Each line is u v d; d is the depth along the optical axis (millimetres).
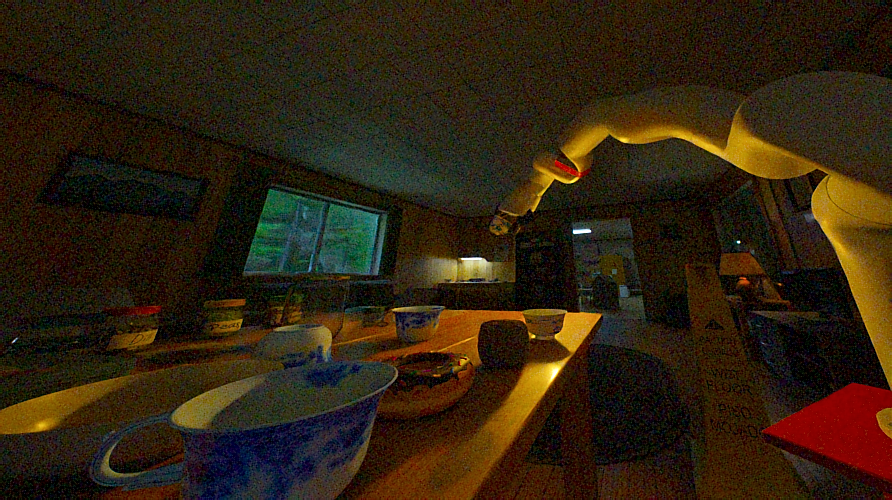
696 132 359
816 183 1853
